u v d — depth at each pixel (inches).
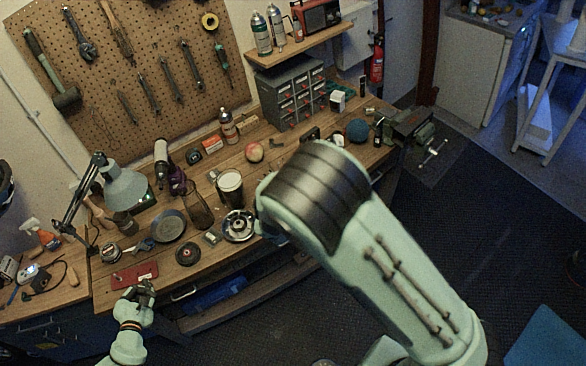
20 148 40.86
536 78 48.44
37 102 38.07
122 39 35.57
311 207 8.39
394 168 39.23
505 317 22.34
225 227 35.25
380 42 46.60
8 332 40.15
